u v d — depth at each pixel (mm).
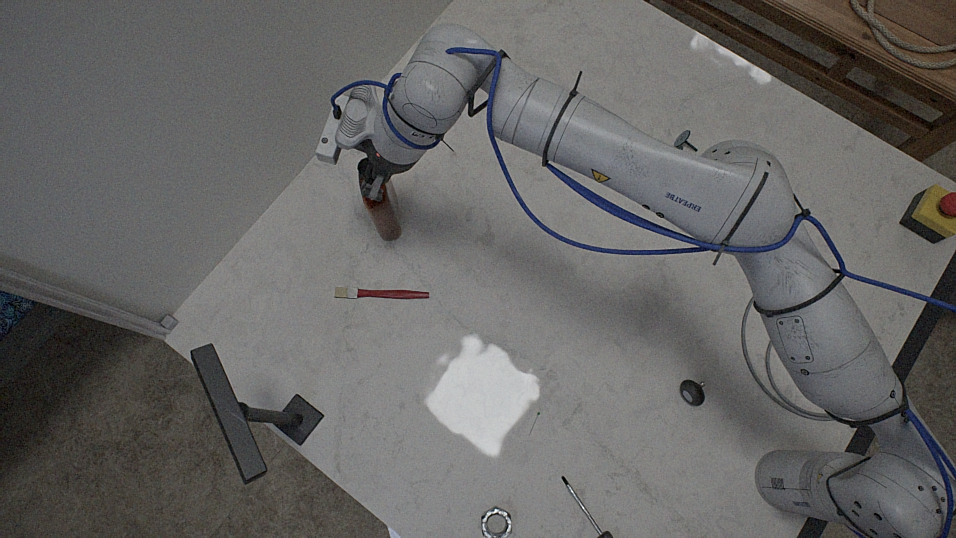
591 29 1201
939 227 1032
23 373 1744
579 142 562
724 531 946
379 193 813
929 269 1061
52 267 756
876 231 1081
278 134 992
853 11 1144
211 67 780
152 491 1653
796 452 899
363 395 1008
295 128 1023
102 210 769
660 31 1199
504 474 972
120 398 1722
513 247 1077
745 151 562
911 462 671
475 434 989
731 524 949
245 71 837
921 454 661
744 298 1049
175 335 1038
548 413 998
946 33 1129
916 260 1065
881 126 1941
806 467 826
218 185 939
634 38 1195
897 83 1187
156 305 991
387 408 1002
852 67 1219
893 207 1093
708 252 1072
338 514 1633
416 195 1106
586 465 975
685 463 975
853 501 699
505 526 934
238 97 857
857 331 594
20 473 1668
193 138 830
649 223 602
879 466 688
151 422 1704
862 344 594
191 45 731
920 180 1107
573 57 1184
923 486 654
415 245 1080
